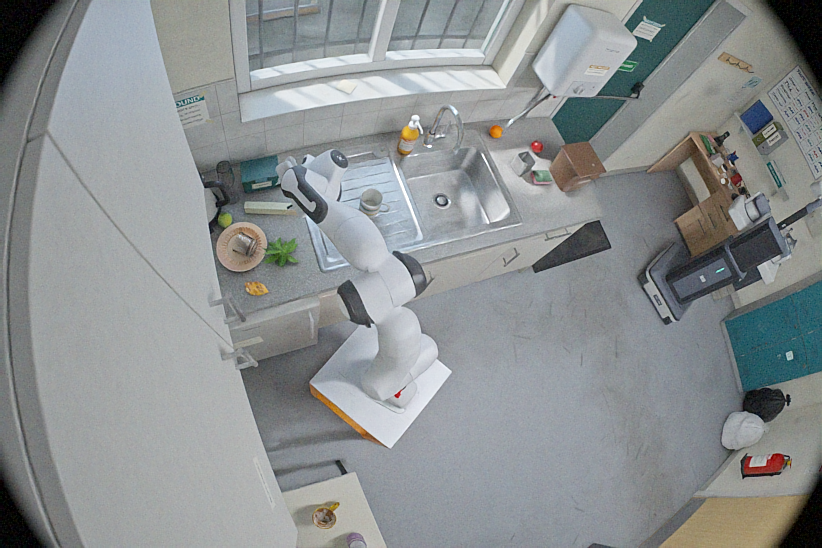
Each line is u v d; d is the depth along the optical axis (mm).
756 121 2325
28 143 138
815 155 1885
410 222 1598
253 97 1337
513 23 1417
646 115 2307
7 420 98
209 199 1309
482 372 2421
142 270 314
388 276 955
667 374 2736
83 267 188
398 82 1499
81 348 164
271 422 2065
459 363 2408
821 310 1894
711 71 1836
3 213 123
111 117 262
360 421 1461
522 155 1772
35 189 134
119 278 251
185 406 335
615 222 3066
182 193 590
